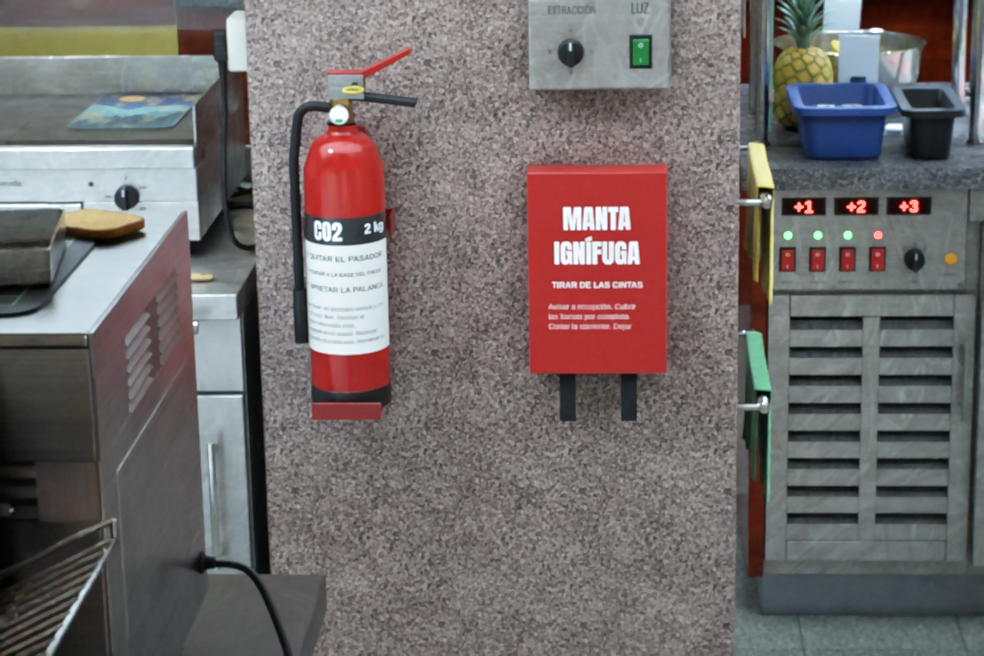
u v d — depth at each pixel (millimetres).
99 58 4166
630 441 3643
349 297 3465
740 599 4763
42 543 1843
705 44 3473
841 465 4539
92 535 1838
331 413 3499
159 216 2156
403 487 3683
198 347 3622
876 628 4612
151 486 2006
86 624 1859
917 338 4456
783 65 4624
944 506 4541
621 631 3728
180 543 2140
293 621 2320
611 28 3415
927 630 4598
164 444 2062
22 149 3726
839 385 4491
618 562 3697
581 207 3492
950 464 4517
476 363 3623
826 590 4665
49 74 4179
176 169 3732
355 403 3493
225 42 3650
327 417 3501
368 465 3677
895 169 4318
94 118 3952
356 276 3458
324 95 3525
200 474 2239
